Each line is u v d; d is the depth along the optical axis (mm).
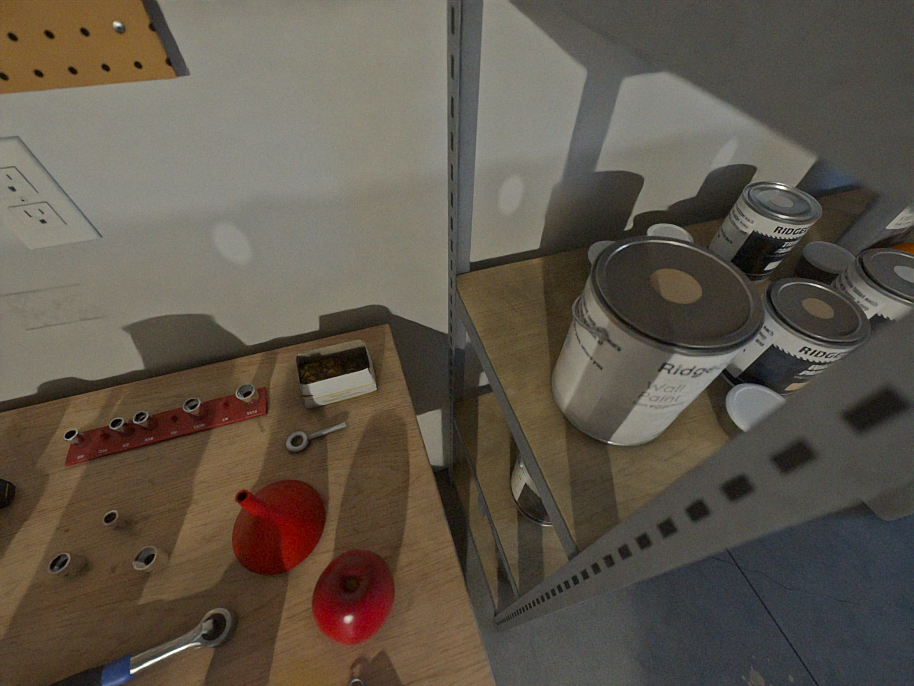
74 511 503
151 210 470
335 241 580
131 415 586
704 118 621
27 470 534
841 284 529
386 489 526
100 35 333
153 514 502
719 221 766
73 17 320
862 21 109
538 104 520
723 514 199
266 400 601
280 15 376
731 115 634
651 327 345
